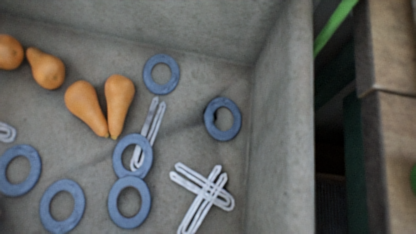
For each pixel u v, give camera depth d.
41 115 0.609
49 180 0.572
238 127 0.640
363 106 0.411
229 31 0.594
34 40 0.659
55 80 0.594
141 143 0.597
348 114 0.614
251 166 0.587
